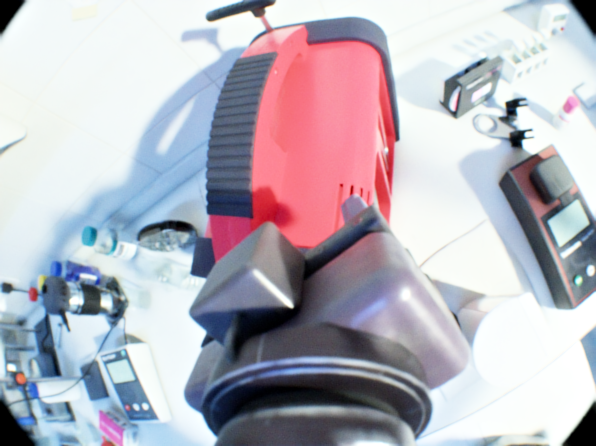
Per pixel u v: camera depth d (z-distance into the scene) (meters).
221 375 0.069
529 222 0.342
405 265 0.075
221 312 0.088
